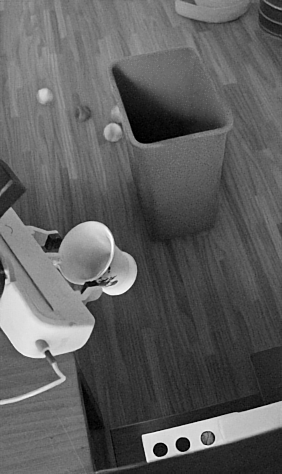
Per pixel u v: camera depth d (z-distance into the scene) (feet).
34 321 1.655
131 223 6.353
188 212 5.838
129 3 8.886
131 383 5.298
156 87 5.836
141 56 5.479
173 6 8.759
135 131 6.271
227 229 6.225
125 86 5.727
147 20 8.566
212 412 3.075
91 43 8.306
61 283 1.872
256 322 5.570
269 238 6.123
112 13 8.744
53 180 6.788
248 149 6.877
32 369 2.871
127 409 5.154
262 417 2.490
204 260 6.019
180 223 5.976
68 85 7.774
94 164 6.890
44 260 1.929
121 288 2.255
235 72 7.721
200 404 5.136
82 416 2.715
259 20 8.235
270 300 5.697
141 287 5.883
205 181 5.457
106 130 6.936
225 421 2.493
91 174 6.801
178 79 5.818
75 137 7.175
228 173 6.678
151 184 5.289
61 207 6.546
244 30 8.287
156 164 5.056
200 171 5.303
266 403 2.891
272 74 7.662
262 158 6.782
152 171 5.126
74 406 2.746
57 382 1.615
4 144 7.199
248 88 7.515
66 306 1.794
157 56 5.515
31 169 6.915
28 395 1.598
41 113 7.482
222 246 6.104
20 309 1.690
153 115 6.144
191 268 5.974
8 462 2.596
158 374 5.332
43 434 2.671
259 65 7.787
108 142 7.085
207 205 5.817
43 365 2.881
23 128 7.342
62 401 2.764
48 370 2.863
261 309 5.647
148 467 1.013
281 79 7.593
